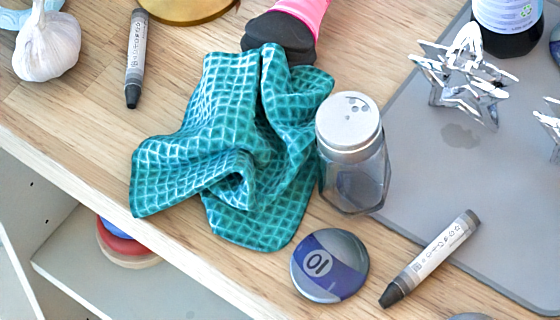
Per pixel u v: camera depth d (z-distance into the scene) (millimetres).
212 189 1009
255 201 996
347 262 968
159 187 1010
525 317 940
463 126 1039
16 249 1447
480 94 1056
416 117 1048
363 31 1108
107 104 1086
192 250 997
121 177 1042
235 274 982
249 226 1001
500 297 951
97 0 1155
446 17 1109
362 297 961
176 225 1011
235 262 988
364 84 1075
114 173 1045
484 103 1003
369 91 1071
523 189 1000
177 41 1119
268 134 1033
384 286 965
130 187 1015
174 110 1077
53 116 1084
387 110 1055
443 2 1119
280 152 1029
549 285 950
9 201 1404
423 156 1026
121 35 1129
